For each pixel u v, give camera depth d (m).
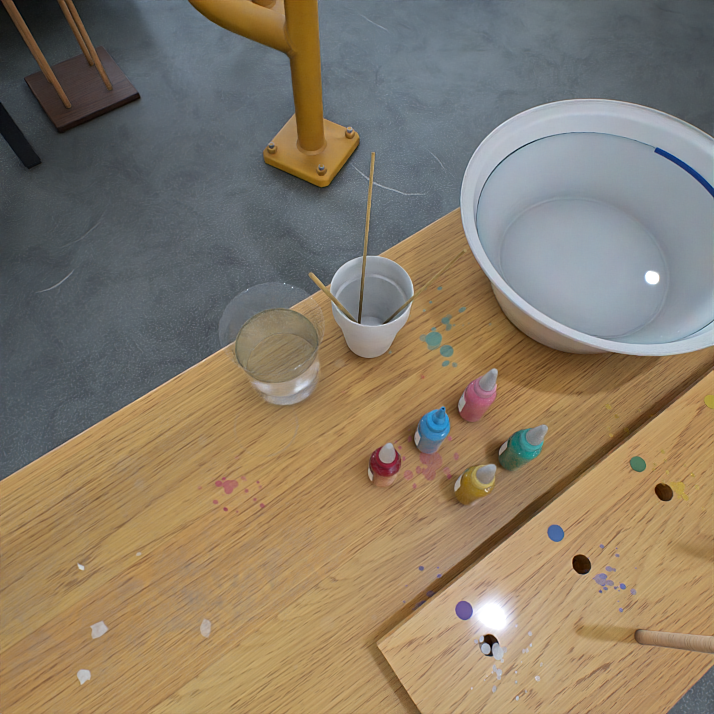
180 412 0.536
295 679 0.443
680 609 0.427
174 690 0.439
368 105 1.772
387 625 0.461
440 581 0.475
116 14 1.944
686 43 1.915
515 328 0.579
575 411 0.542
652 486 0.467
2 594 0.467
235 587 0.471
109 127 1.719
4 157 1.662
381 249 1.538
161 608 0.464
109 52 1.862
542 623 0.422
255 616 0.462
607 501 0.461
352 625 0.460
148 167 1.653
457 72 1.841
